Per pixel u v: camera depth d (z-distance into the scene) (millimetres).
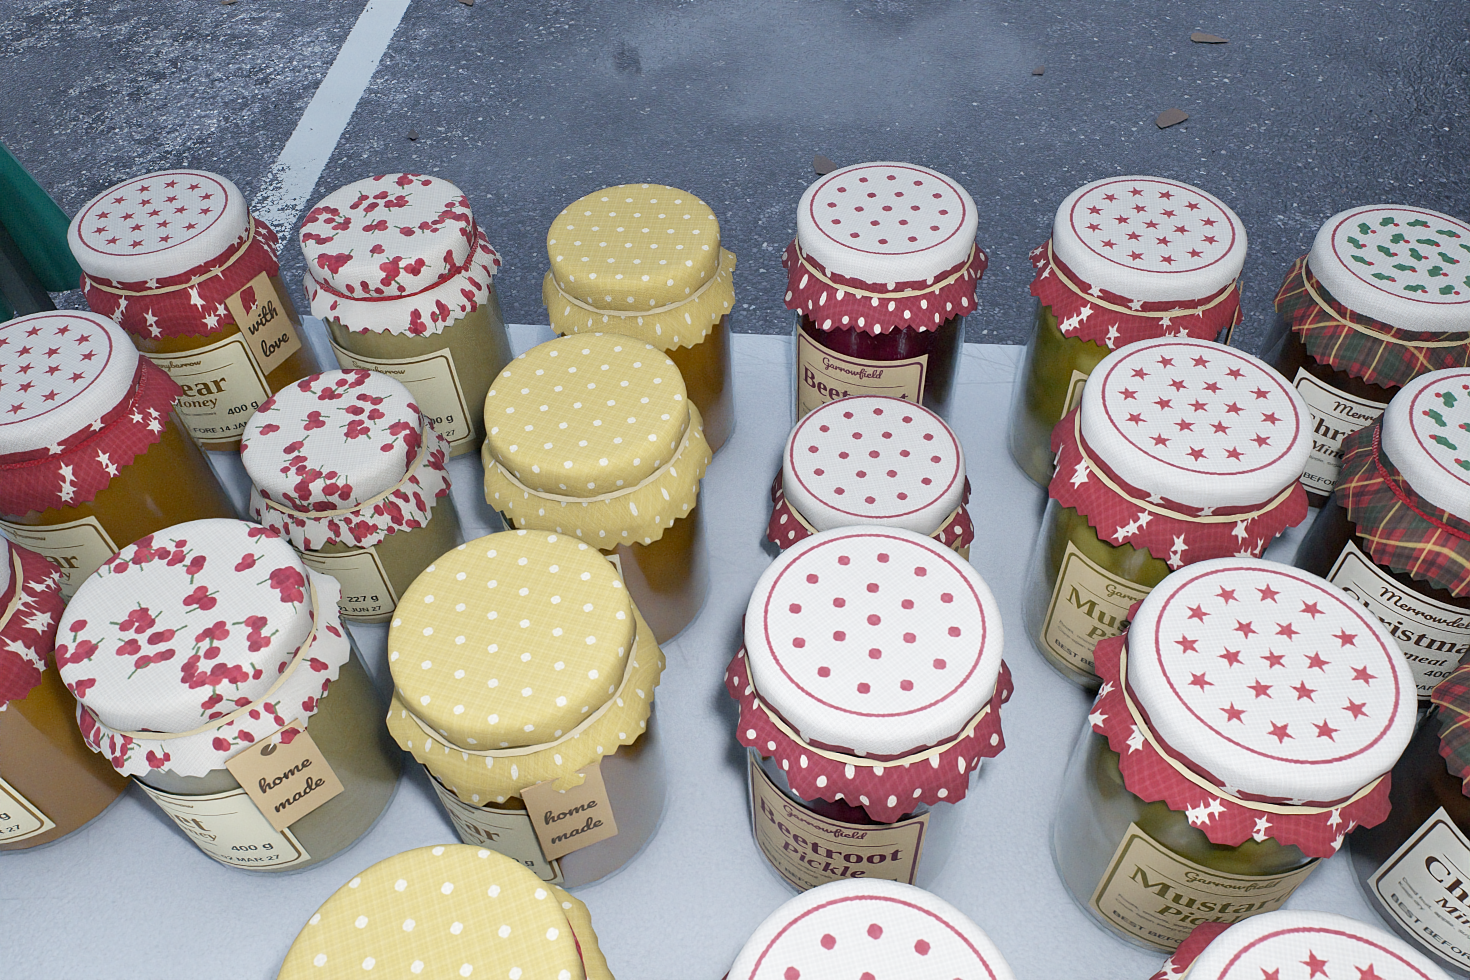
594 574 315
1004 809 378
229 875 370
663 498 364
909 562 300
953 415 506
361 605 421
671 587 403
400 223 436
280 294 480
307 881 368
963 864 365
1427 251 403
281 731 312
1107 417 334
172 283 434
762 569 450
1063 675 412
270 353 471
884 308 402
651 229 428
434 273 428
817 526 367
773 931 247
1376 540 351
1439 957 334
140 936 358
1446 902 315
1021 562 448
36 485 376
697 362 444
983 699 276
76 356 387
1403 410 349
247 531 330
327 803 352
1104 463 334
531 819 307
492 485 370
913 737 267
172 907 364
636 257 416
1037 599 407
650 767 349
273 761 316
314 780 331
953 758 282
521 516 362
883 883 253
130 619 310
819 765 281
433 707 288
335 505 381
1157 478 320
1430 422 346
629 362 376
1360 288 391
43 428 366
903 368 424
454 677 294
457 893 255
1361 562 364
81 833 382
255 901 364
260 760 313
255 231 467
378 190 452
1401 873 328
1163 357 352
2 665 327
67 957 354
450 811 335
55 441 370
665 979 344
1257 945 241
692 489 373
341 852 375
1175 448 325
